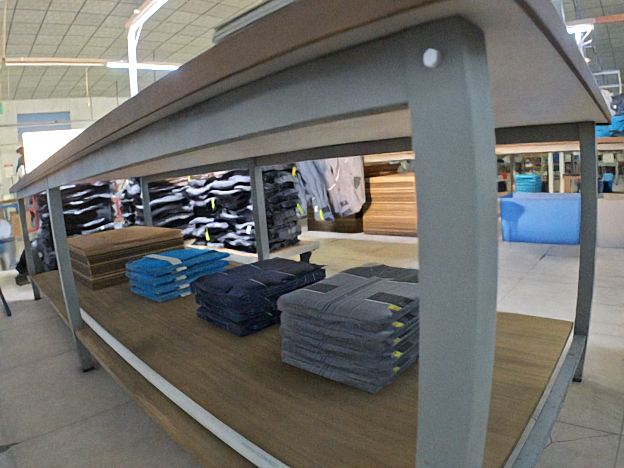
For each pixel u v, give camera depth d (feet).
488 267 0.742
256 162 5.561
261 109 1.056
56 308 4.674
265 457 1.776
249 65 0.855
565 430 2.364
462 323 0.735
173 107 1.317
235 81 1.061
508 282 5.868
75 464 2.428
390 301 2.580
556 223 7.861
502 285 5.766
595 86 1.440
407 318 2.570
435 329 0.781
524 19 0.641
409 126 2.796
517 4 0.572
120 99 43.464
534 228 8.237
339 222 12.146
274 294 3.813
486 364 0.785
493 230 0.753
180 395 2.399
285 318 2.886
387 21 0.675
